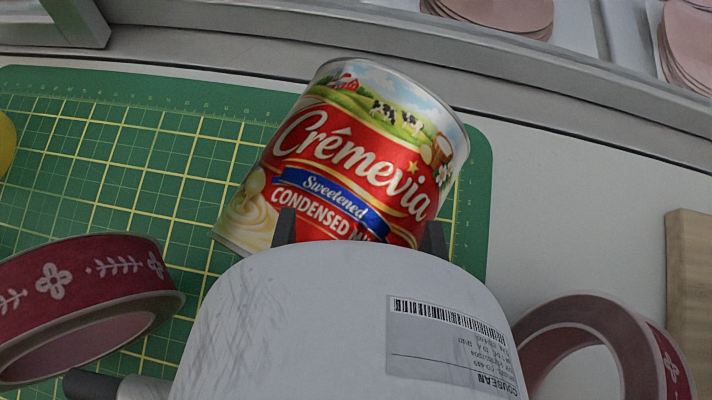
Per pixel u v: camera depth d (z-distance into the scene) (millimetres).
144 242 153
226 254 213
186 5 228
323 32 240
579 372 208
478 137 241
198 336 75
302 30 241
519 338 186
